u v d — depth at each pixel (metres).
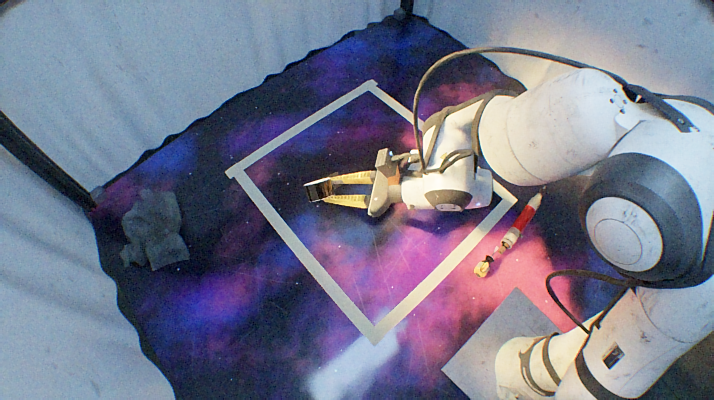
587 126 0.257
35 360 0.342
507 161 0.361
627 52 0.749
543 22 0.909
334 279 0.802
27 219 0.548
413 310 0.769
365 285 0.796
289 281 0.797
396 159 0.654
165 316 0.744
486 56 1.192
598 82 0.254
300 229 0.860
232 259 0.819
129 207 0.880
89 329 0.533
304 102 1.064
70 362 0.419
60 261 0.578
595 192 0.220
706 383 1.218
